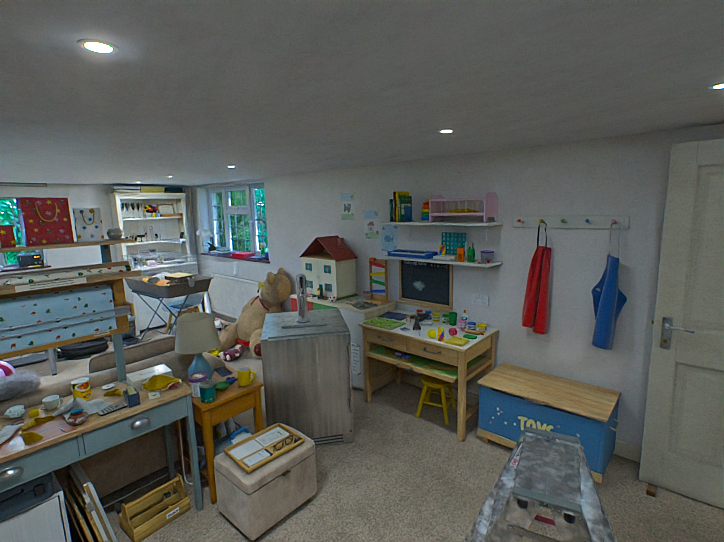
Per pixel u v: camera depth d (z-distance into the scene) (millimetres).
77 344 4696
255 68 1091
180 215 5956
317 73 1145
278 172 4269
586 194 2562
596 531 1400
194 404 2221
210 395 2224
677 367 2200
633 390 2538
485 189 3013
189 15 786
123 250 5392
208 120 1710
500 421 2703
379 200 3723
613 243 2499
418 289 3552
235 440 2450
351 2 751
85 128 1808
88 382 2025
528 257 2867
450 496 2303
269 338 2656
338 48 968
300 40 916
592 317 2639
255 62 1047
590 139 2504
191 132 1963
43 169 3417
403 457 2669
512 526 1289
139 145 2308
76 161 2947
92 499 1926
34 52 946
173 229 6119
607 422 2305
